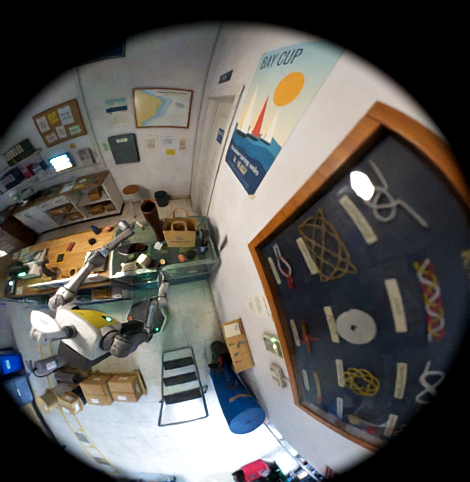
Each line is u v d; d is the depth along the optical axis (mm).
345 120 93
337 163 134
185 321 1593
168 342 1401
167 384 875
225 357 1292
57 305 304
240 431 407
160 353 1300
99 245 854
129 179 1647
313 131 172
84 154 807
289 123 213
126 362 1090
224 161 688
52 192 818
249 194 528
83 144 703
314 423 178
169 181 2024
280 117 224
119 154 1104
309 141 197
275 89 162
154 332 1219
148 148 1269
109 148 986
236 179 606
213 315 1733
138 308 1279
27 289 394
